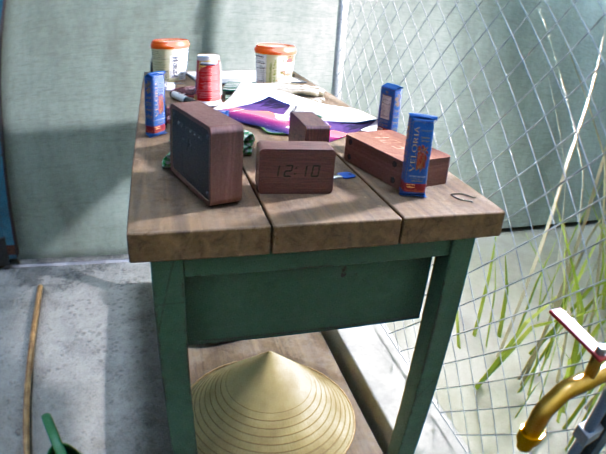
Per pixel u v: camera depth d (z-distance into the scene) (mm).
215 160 589
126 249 2116
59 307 1721
